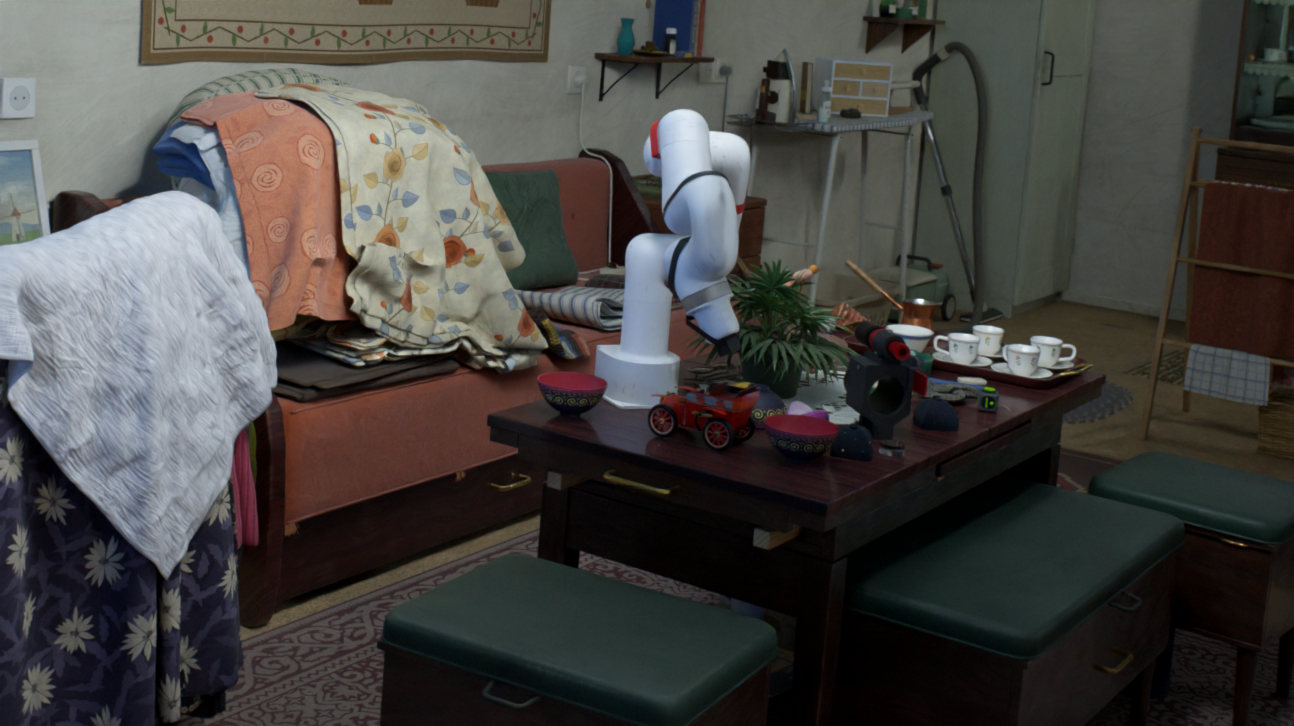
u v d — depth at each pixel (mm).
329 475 3490
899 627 2626
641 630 2400
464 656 2343
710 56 5912
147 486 2552
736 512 2549
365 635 3393
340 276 3490
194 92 3771
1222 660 3576
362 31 4448
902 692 2635
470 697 2355
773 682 2860
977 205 7018
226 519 2714
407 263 3575
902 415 2821
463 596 2487
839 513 2500
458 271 3734
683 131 2738
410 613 2419
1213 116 7331
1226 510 3198
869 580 2681
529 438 2767
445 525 3887
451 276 3727
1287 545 3221
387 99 3731
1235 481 3369
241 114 3470
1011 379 3273
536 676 2285
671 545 2754
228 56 4091
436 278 3638
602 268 5024
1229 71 7288
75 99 3755
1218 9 7307
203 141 3450
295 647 3312
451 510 3899
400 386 3650
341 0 4377
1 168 3595
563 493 2867
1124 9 7536
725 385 2741
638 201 5179
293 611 3505
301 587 3519
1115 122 7574
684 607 2507
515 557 2674
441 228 3698
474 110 4891
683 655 2331
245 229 3387
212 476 2679
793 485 2532
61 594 2557
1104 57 7593
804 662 2615
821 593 2594
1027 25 7114
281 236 3407
